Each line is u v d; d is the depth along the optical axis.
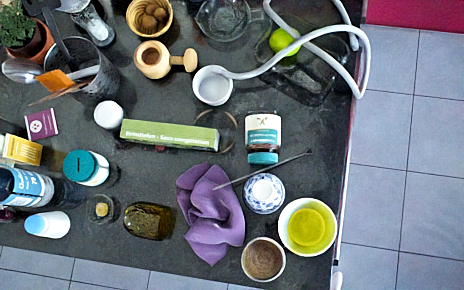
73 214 1.046
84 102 1.042
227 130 1.048
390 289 1.816
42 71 0.952
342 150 1.018
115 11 1.123
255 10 1.091
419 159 1.891
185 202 1.000
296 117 1.039
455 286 1.797
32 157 1.038
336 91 1.041
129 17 1.072
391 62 1.970
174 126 0.997
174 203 1.030
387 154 1.905
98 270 1.930
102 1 1.130
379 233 1.855
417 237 1.840
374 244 1.850
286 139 1.033
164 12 1.069
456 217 1.840
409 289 1.810
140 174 1.049
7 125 1.053
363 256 1.846
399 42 1.981
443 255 1.820
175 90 1.075
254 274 0.954
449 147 1.888
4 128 1.053
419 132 1.909
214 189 0.962
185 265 1.005
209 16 1.099
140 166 1.052
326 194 1.004
